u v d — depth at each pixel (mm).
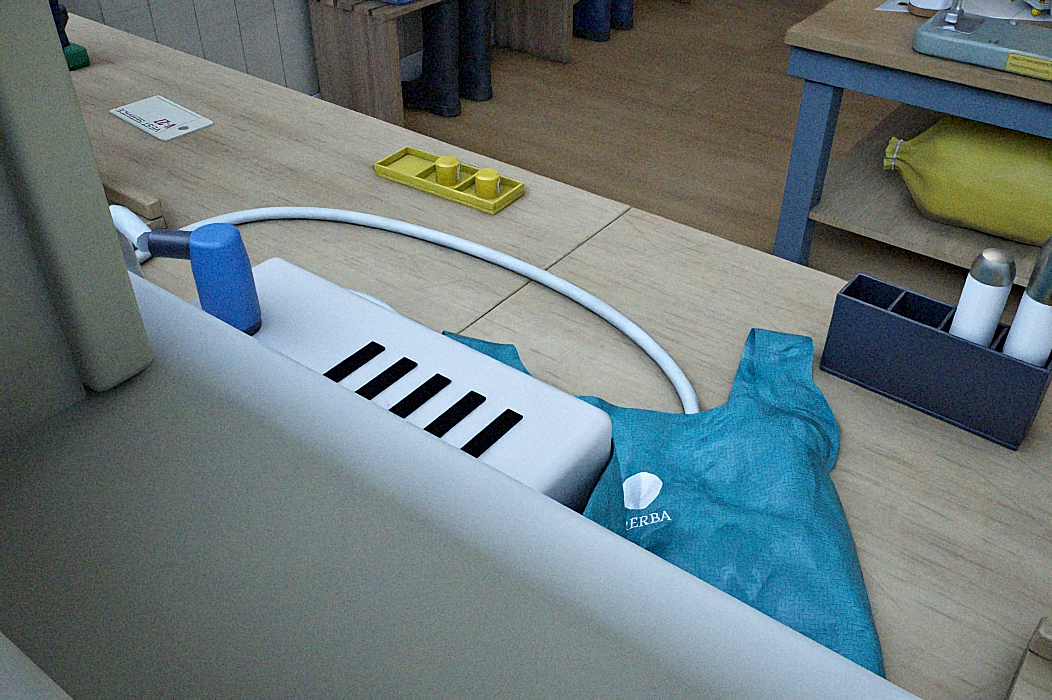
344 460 139
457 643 114
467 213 854
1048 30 1900
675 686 110
